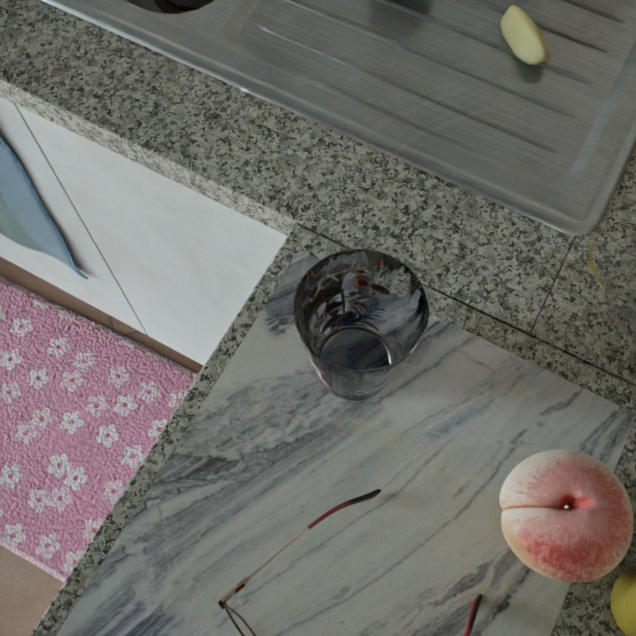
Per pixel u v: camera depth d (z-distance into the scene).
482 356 0.591
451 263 0.625
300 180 0.659
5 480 1.417
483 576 0.525
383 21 0.739
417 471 0.555
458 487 0.550
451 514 0.542
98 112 0.690
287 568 0.528
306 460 0.559
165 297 1.110
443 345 0.595
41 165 0.903
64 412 1.470
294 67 0.716
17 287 1.580
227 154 0.670
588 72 0.712
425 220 0.642
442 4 0.748
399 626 0.512
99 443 1.445
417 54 0.721
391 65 0.717
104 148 0.766
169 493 0.549
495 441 0.564
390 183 0.657
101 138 0.700
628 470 0.555
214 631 0.512
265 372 0.587
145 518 0.542
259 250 0.785
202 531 0.538
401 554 0.531
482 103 0.698
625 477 0.553
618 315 0.605
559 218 0.638
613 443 0.563
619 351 0.593
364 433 0.567
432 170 0.659
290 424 0.570
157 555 0.532
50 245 1.149
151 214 0.855
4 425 1.460
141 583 0.524
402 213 0.645
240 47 0.722
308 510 0.544
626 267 0.623
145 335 1.540
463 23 0.737
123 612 0.517
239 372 0.587
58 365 1.510
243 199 0.657
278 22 0.739
